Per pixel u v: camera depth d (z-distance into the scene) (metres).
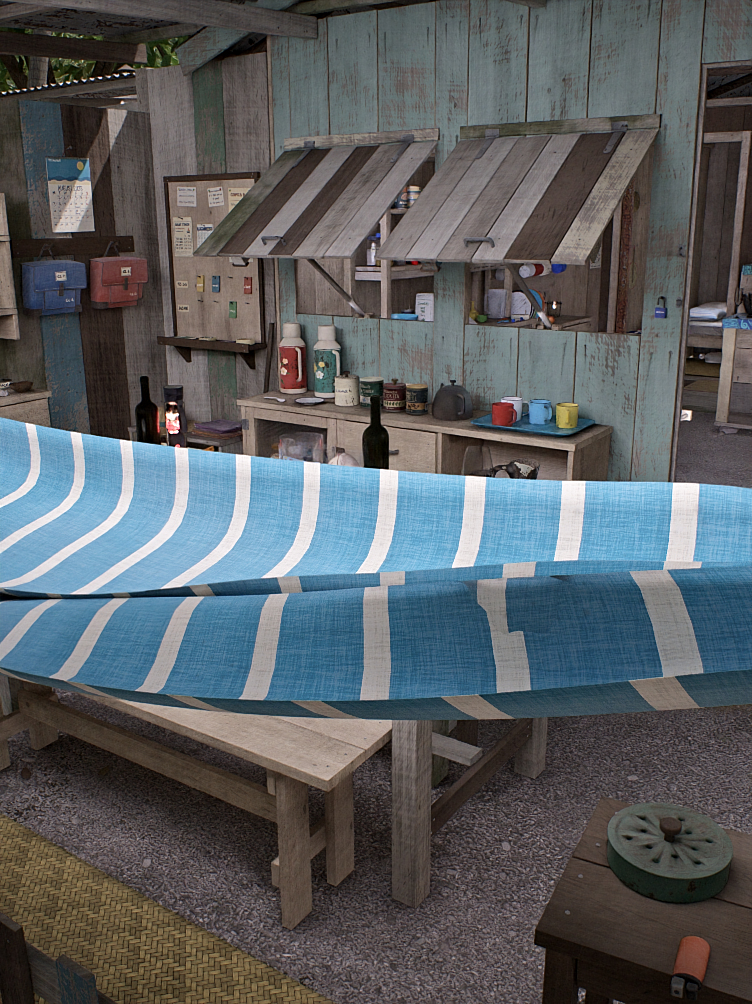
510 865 2.347
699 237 10.134
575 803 2.593
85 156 4.579
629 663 0.678
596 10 3.457
